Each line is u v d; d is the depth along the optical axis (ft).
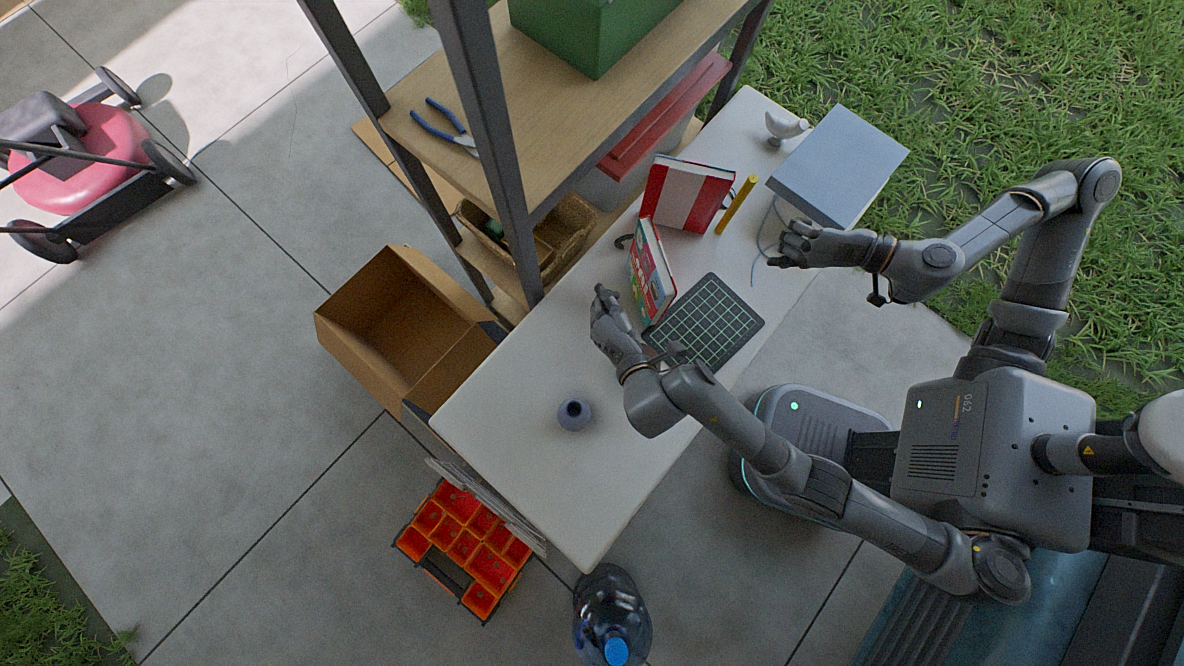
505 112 1.418
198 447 5.086
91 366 5.353
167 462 5.035
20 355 5.388
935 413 2.648
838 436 4.357
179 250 5.808
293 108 6.480
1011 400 2.234
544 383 2.885
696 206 2.873
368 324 4.912
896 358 5.432
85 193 5.498
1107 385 5.307
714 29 2.423
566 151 2.186
